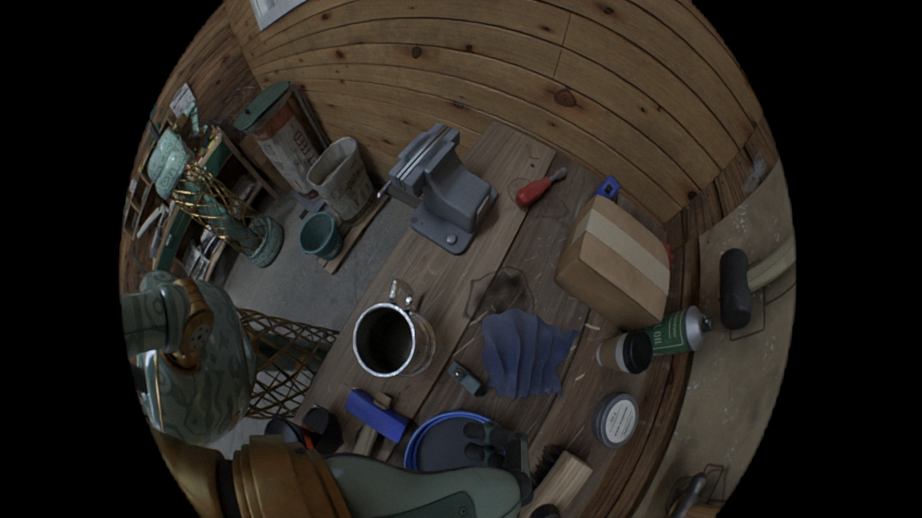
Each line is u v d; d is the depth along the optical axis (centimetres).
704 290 23.0
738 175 15.5
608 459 27.5
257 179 127.0
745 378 8.0
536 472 28.1
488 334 34.4
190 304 13.3
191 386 12.3
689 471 10.0
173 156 31.8
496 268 39.8
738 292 11.7
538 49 33.8
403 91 65.6
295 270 136.7
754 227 11.0
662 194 40.4
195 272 97.4
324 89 82.5
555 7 23.2
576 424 30.5
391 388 33.3
